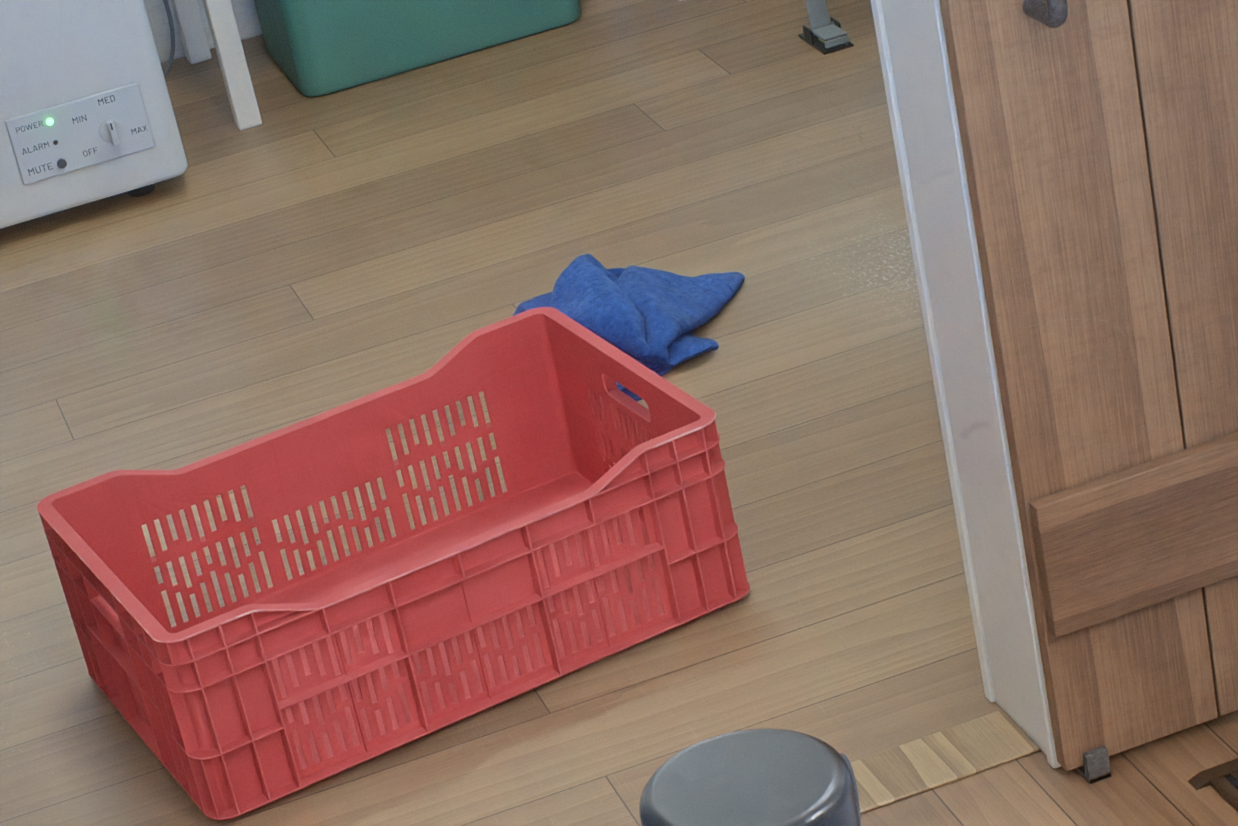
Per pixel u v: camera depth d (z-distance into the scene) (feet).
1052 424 8.699
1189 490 8.862
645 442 10.121
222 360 13.136
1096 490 8.763
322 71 15.811
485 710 10.190
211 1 15.355
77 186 14.790
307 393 12.675
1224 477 8.883
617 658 10.327
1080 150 8.404
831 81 14.699
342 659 9.849
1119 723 9.155
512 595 10.075
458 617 10.008
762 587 10.564
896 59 8.677
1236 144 8.550
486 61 15.882
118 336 13.582
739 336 12.377
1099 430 8.755
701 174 13.972
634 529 10.207
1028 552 8.871
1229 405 8.861
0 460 12.661
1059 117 8.347
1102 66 8.330
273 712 9.810
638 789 9.599
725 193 13.721
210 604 11.209
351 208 14.414
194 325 13.531
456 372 11.133
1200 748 9.221
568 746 9.897
